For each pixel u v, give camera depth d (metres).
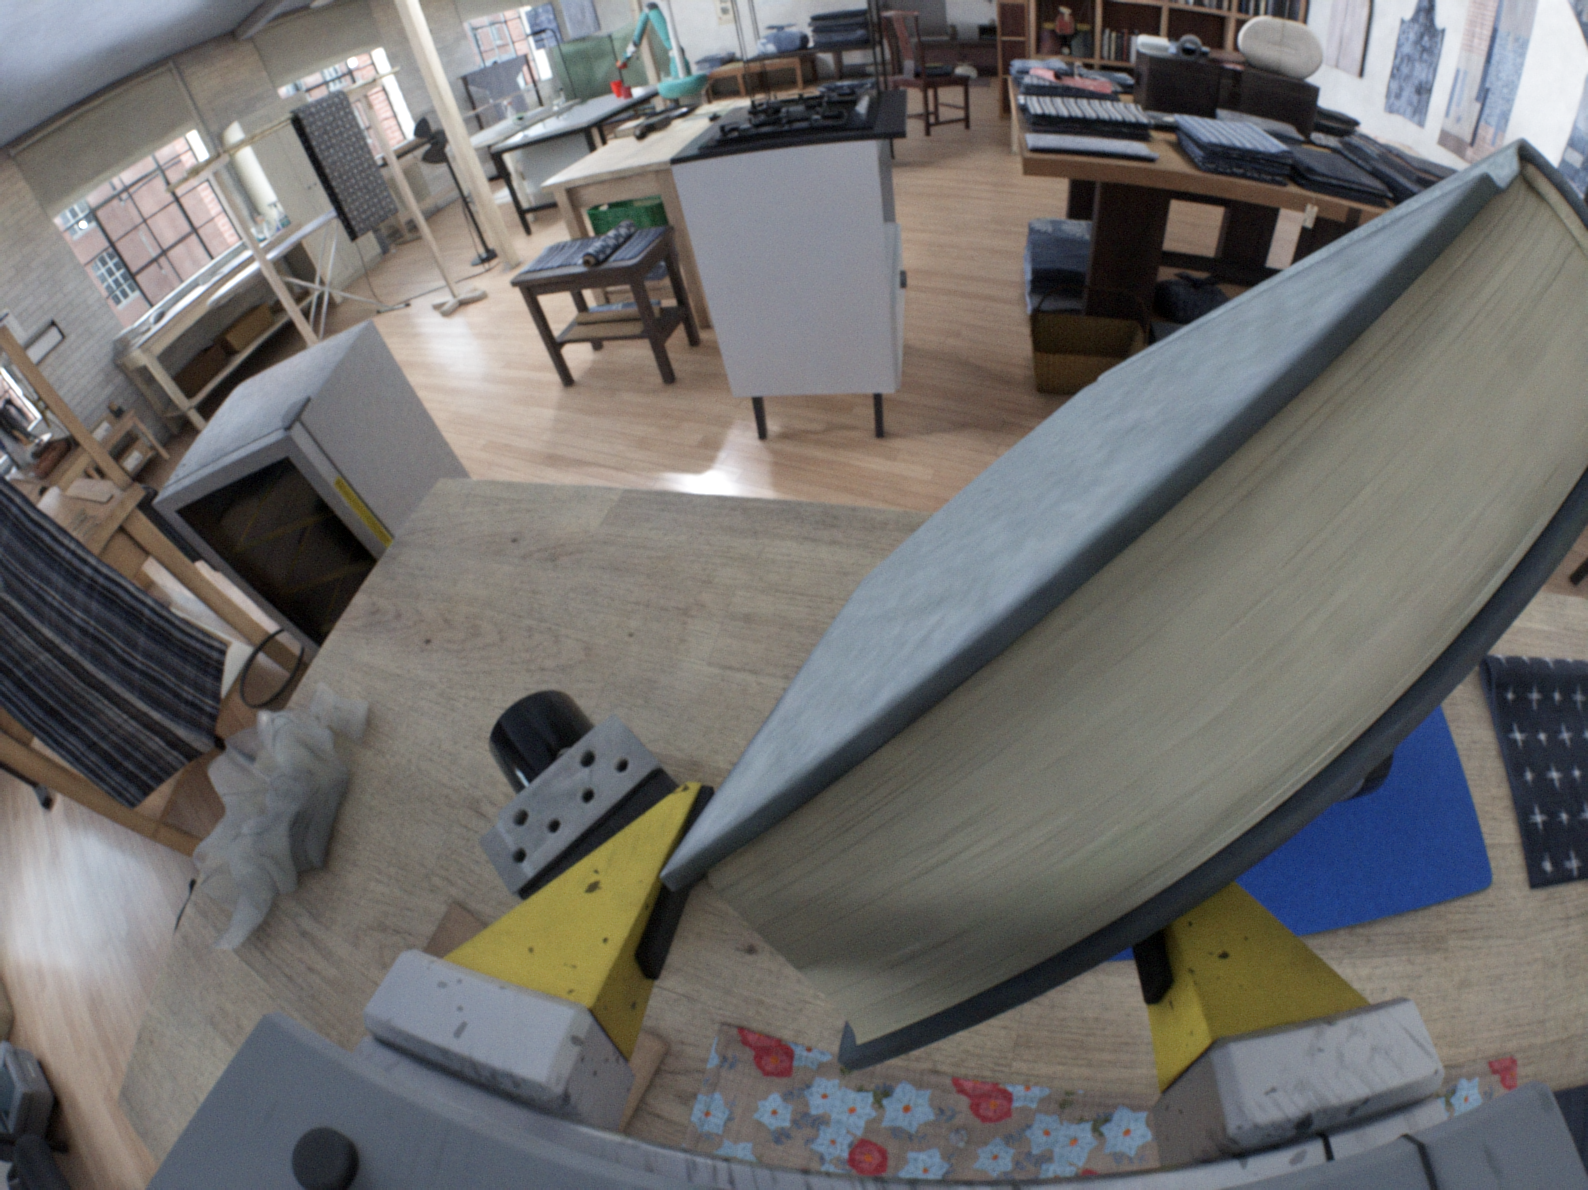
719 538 0.606
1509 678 0.333
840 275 1.460
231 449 0.911
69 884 1.170
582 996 0.056
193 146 3.072
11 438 0.977
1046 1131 0.261
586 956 0.061
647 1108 0.302
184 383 3.203
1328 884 0.306
